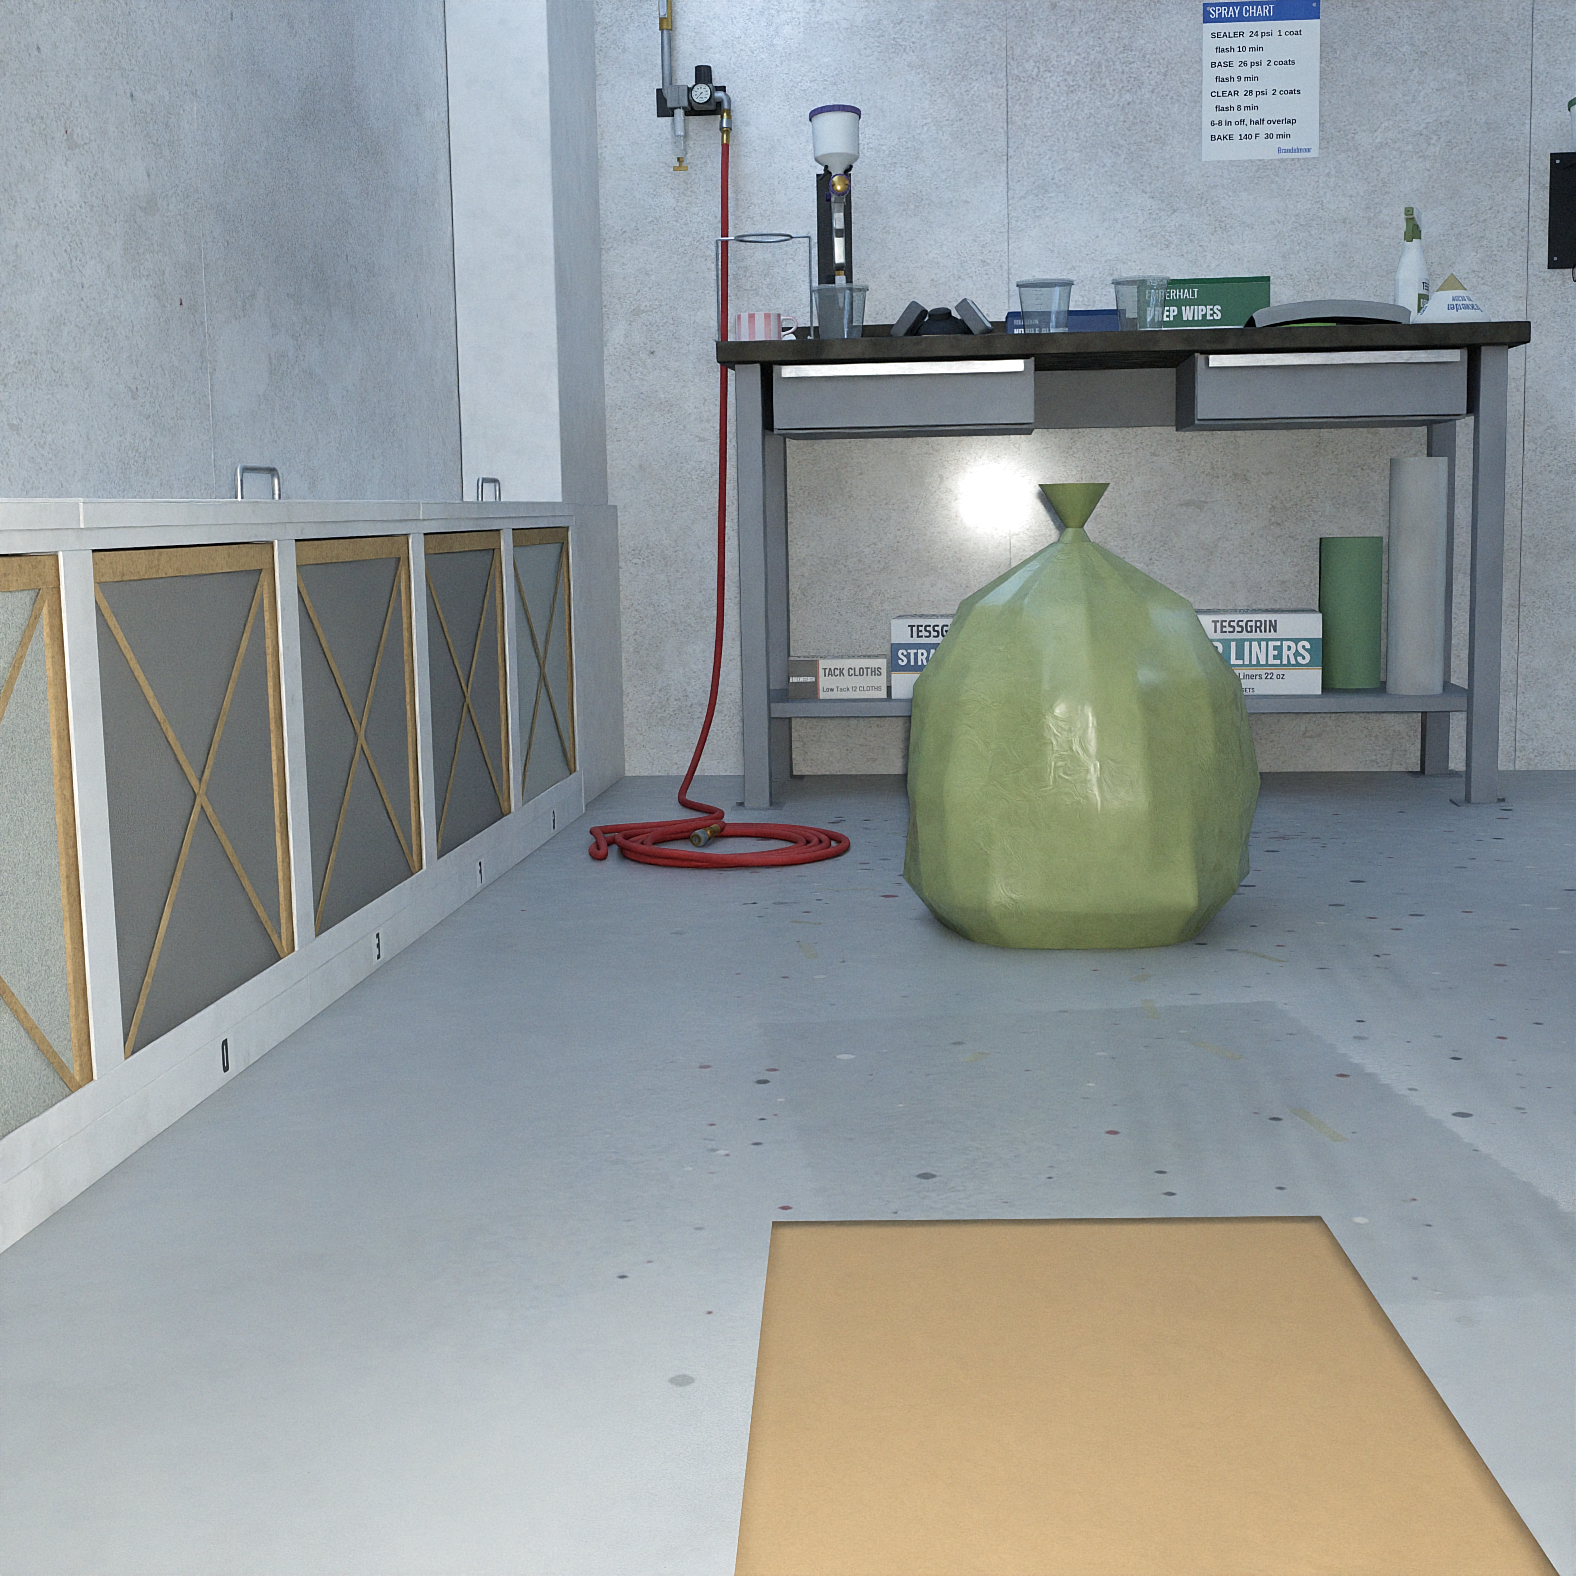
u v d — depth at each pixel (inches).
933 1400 52.75
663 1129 76.57
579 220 164.69
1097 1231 64.81
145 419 99.01
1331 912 114.25
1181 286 162.22
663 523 176.35
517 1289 60.98
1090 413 168.43
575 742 155.99
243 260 112.10
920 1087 81.45
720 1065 85.26
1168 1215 66.22
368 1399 53.50
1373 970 100.00
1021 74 168.34
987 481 173.12
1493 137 165.31
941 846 106.91
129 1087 74.41
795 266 172.29
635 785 173.13
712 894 123.30
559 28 157.28
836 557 175.26
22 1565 45.14
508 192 154.85
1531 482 168.68
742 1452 50.11
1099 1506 46.95
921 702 109.27
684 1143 74.82
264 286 115.35
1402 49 165.09
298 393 120.99
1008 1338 56.60
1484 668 151.17
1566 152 164.74
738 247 172.55
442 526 117.39
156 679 78.32
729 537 175.94
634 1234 65.46
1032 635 105.06
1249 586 172.12
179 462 103.17
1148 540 172.44
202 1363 55.96
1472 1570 43.71
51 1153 68.17
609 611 172.59
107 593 73.99
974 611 108.35
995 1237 64.47
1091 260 169.81
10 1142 65.32
